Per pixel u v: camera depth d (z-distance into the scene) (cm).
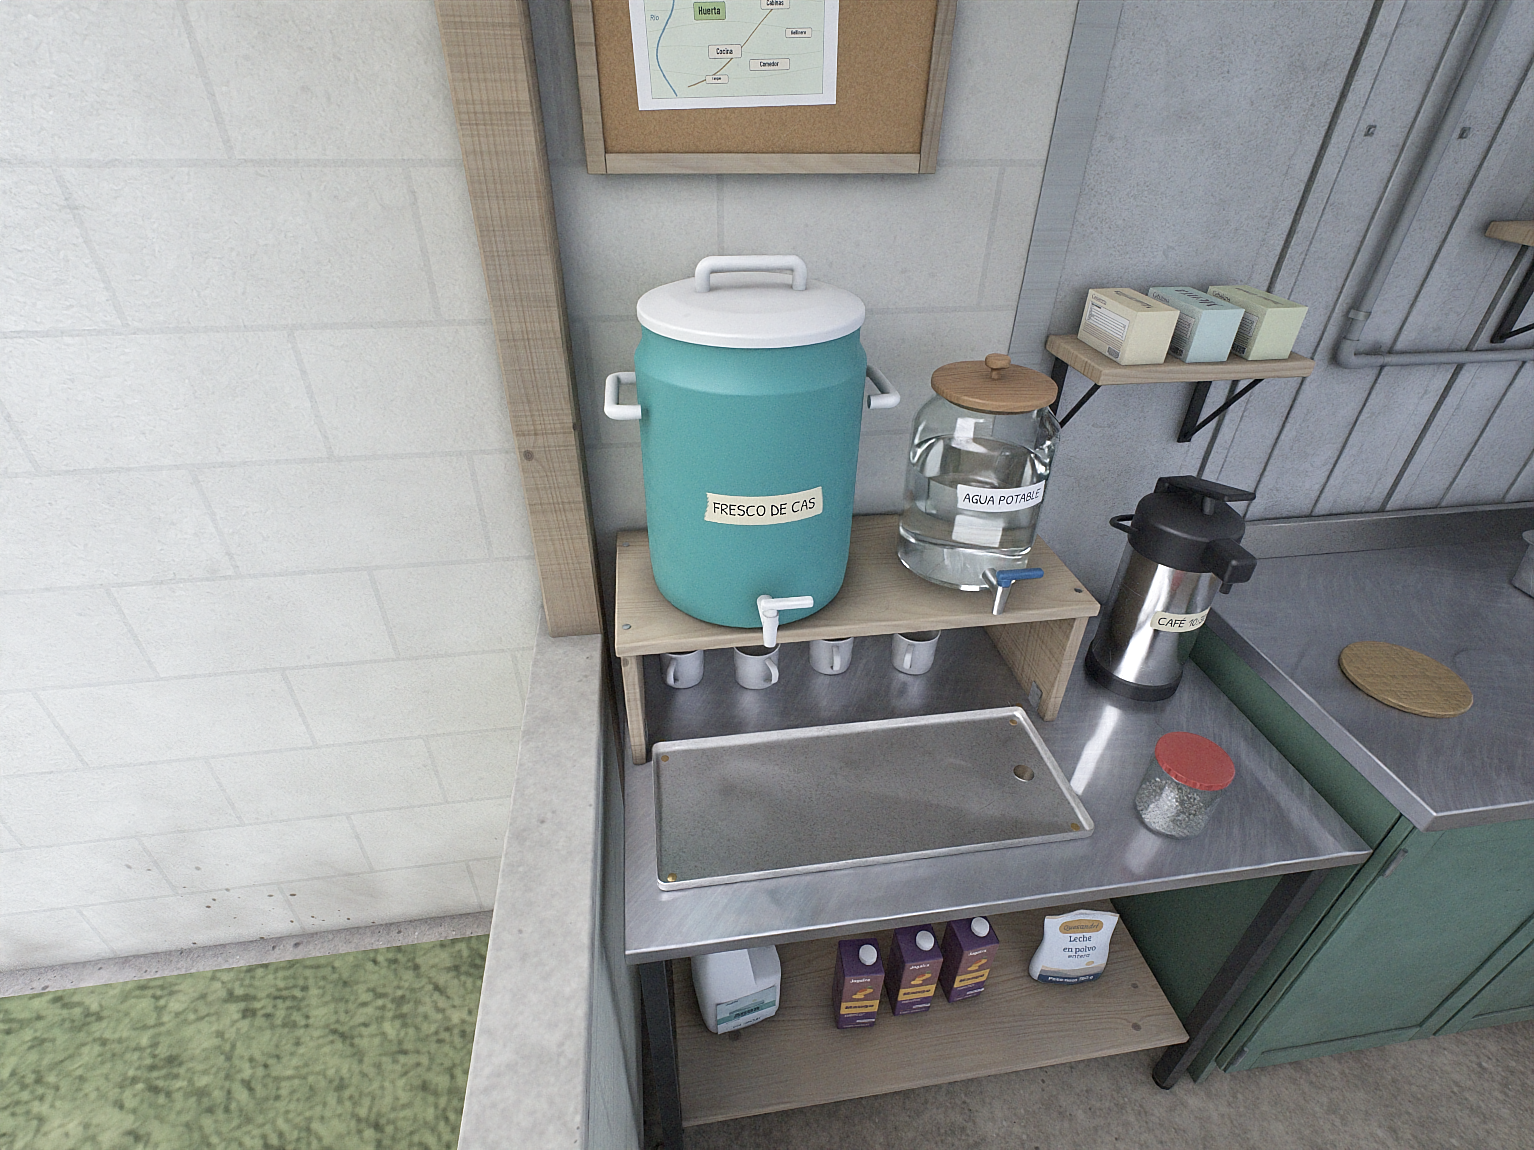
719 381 85.1
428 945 174.5
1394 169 114.0
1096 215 111.4
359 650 134.6
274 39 86.4
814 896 99.1
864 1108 148.5
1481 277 126.7
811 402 87.3
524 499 123.1
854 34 92.3
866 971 132.2
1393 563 150.2
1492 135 113.6
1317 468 144.3
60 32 83.4
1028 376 104.7
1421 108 109.5
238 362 105.0
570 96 93.7
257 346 104.2
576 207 100.6
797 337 83.1
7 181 90.0
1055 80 100.7
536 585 132.6
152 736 138.3
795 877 101.4
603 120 93.4
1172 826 106.3
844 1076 135.3
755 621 103.4
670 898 98.6
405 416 112.7
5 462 107.8
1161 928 159.9
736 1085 133.8
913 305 114.9
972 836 107.0
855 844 105.6
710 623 106.7
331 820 157.1
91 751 138.2
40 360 101.2
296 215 96.3
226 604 125.6
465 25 80.5
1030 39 97.7
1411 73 107.0
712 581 100.2
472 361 109.7
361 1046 156.5
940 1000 146.5
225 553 120.5
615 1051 103.8
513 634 137.7
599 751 107.7
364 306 103.5
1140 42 99.7
